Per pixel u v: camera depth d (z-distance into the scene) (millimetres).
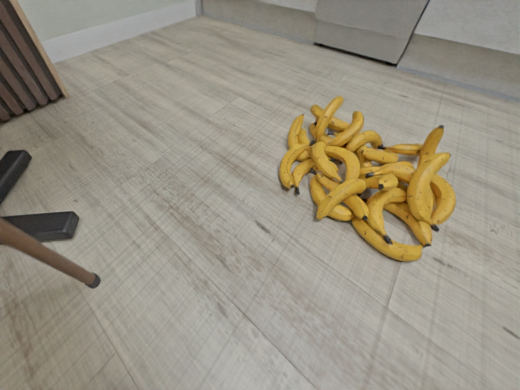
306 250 499
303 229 532
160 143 737
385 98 902
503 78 867
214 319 416
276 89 955
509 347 385
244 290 447
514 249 496
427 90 938
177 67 1101
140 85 988
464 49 894
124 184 626
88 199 594
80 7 1130
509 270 467
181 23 1543
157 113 848
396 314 418
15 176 620
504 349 384
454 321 410
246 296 440
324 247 503
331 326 407
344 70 1063
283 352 384
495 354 379
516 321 409
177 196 598
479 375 362
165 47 1268
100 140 749
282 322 412
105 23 1244
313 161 627
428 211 484
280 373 366
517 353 380
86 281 423
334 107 643
